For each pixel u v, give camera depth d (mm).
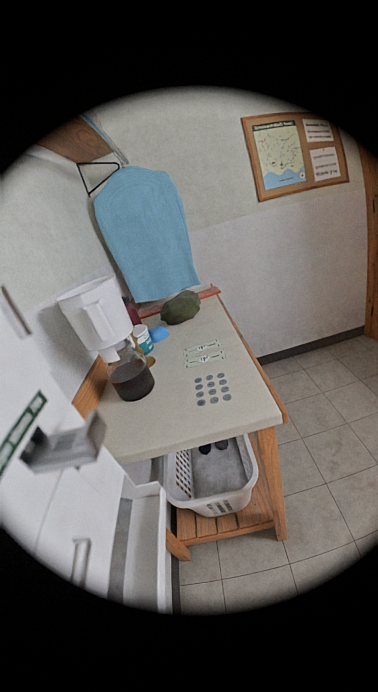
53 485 262
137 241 1211
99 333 520
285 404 1619
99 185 1208
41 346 585
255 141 1248
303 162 1317
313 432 1365
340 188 1411
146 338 943
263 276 1683
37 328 586
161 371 816
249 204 1441
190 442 534
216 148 1268
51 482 261
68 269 828
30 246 629
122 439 586
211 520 971
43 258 684
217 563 931
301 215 1492
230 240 1544
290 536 943
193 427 554
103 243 1289
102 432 255
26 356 275
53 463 235
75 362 723
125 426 626
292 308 1825
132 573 359
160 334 1036
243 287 1711
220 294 1723
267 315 1838
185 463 1167
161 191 1103
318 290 1767
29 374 272
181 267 1299
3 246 516
